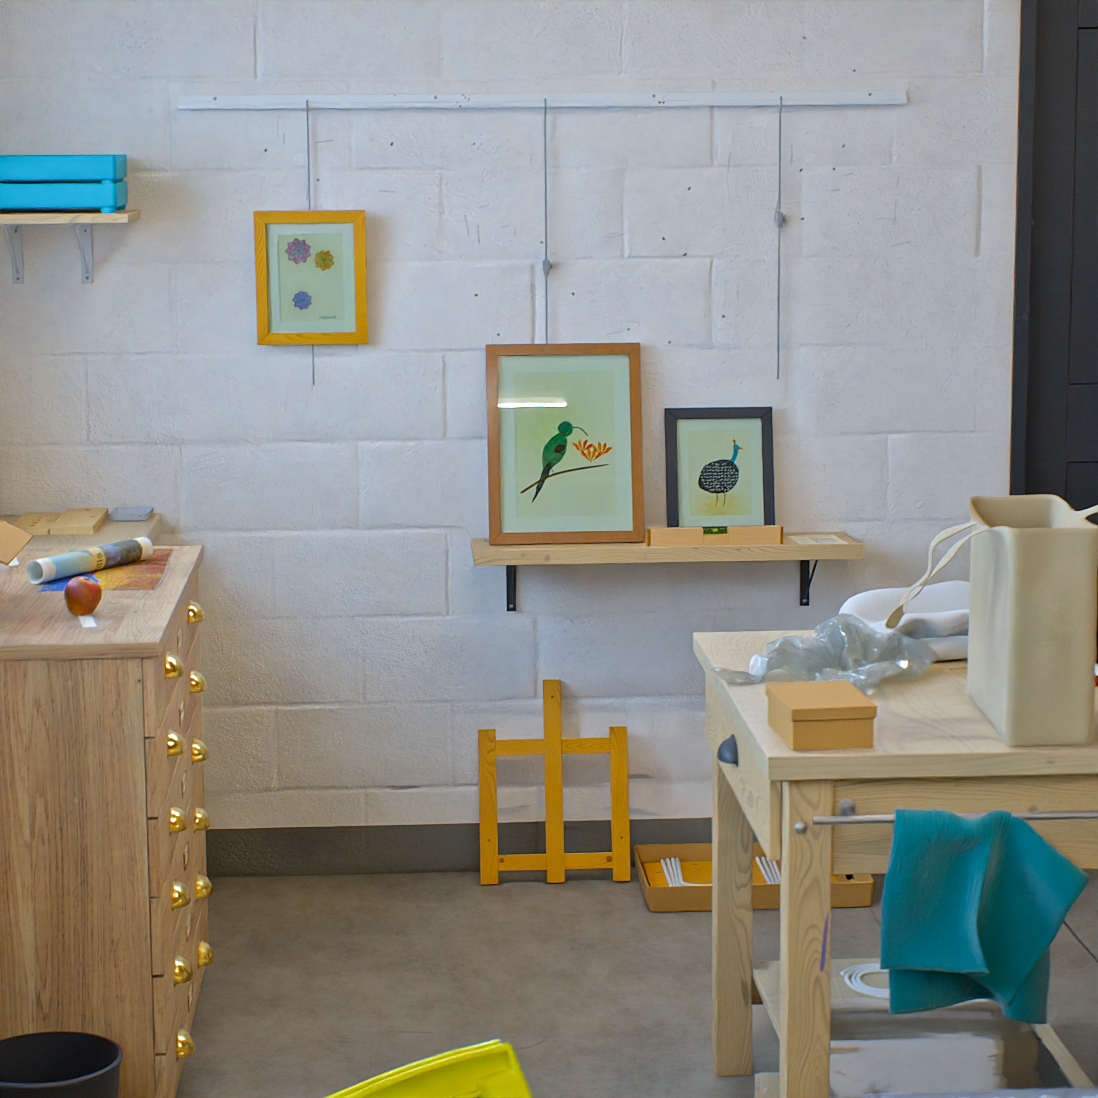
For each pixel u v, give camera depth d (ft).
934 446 19.245
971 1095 5.492
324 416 18.941
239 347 18.823
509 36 18.588
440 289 18.835
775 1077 14.895
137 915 13.557
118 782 13.438
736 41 18.691
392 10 18.506
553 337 18.950
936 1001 12.334
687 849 19.557
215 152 18.586
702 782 19.571
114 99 18.492
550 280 18.883
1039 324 19.393
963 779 12.320
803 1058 12.467
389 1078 6.623
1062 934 17.949
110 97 18.486
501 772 19.452
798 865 12.311
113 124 18.514
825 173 18.877
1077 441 19.555
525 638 19.295
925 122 18.865
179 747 14.080
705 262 18.935
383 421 18.971
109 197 17.753
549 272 18.874
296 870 19.474
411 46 18.554
